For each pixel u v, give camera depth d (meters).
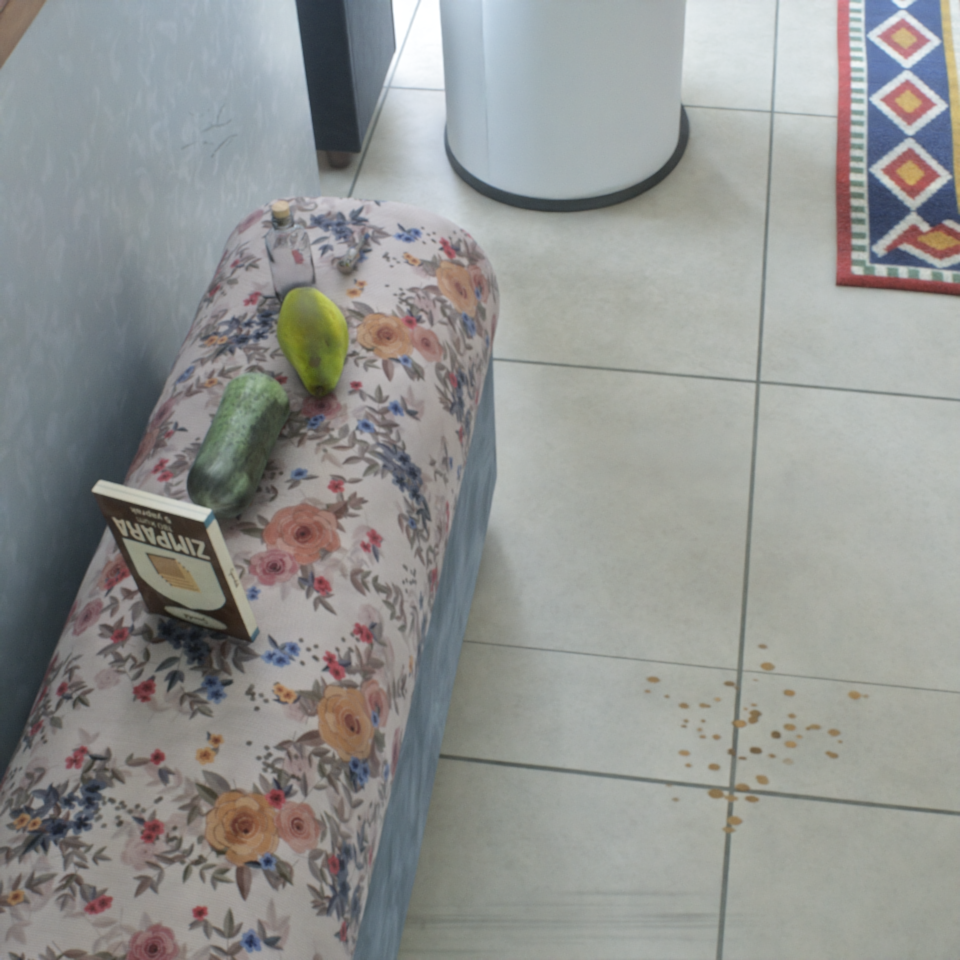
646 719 1.628
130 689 1.137
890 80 2.382
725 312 2.045
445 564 1.470
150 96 1.487
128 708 1.126
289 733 1.121
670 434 1.901
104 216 1.406
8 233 1.214
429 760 1.483
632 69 2.052
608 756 1.600
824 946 1.449
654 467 1.866
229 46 1.707
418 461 1.336
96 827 1.063
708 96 2.378
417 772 1.409
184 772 1.090
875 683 1.646
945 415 1.905
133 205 1.474
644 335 2.021
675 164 2.254
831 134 2.302
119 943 1.006
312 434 1.299
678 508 1.821
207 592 1.119
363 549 1.245
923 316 2.027
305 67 2.135
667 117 2.174
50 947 1.004
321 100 2.174
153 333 1.565
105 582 1.223
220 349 1.384
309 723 1.132
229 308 1.427
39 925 1.015
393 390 1.352
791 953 1.446
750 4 2.554
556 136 2.107
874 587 1.732
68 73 1.293
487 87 2.090
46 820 1.071
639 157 2.173
